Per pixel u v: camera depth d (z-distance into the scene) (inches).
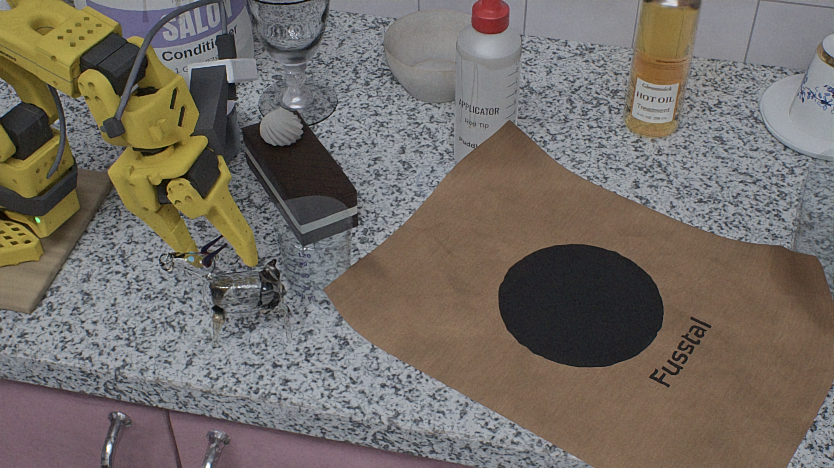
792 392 33.68
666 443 32.44
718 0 43.48
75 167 35.76
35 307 35.99
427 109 43.09
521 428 32.87
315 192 37.46
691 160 41.01
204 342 35.14
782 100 43.02
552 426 32.81
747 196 39.68
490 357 34.63
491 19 36.55
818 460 32.11
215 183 32.08
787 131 41.75
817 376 33.86
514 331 35.35
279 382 34.05
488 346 34.94
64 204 36.26
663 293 36.45
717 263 37.33
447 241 38.11
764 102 42.87
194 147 31.36
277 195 38.66
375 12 47.29
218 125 31.77
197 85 32.23
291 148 39.03
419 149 41.48
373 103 43.35
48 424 38.63
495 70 37.34
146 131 30.42
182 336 35.31
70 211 36.63
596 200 39.47
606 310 35.95
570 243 38.03
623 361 34.52
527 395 33.62
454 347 34.91
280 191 38.07
